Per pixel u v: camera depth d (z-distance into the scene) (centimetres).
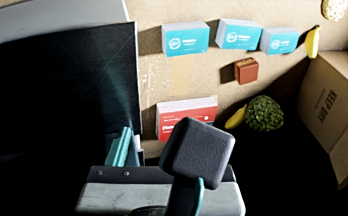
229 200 14.1
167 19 42.3
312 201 248.7
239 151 257.2
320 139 61.4
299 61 59.8
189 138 8.6
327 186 336.9
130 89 25.0
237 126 71.5
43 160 29.0
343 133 52.0
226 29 43.2
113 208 13.4
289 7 46.9
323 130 59.7
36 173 29.9
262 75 59.4
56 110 23.9
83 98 24.0
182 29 41.0
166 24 42.8
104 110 25.9
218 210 13.4
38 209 36.8
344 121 51.3
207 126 8.9
